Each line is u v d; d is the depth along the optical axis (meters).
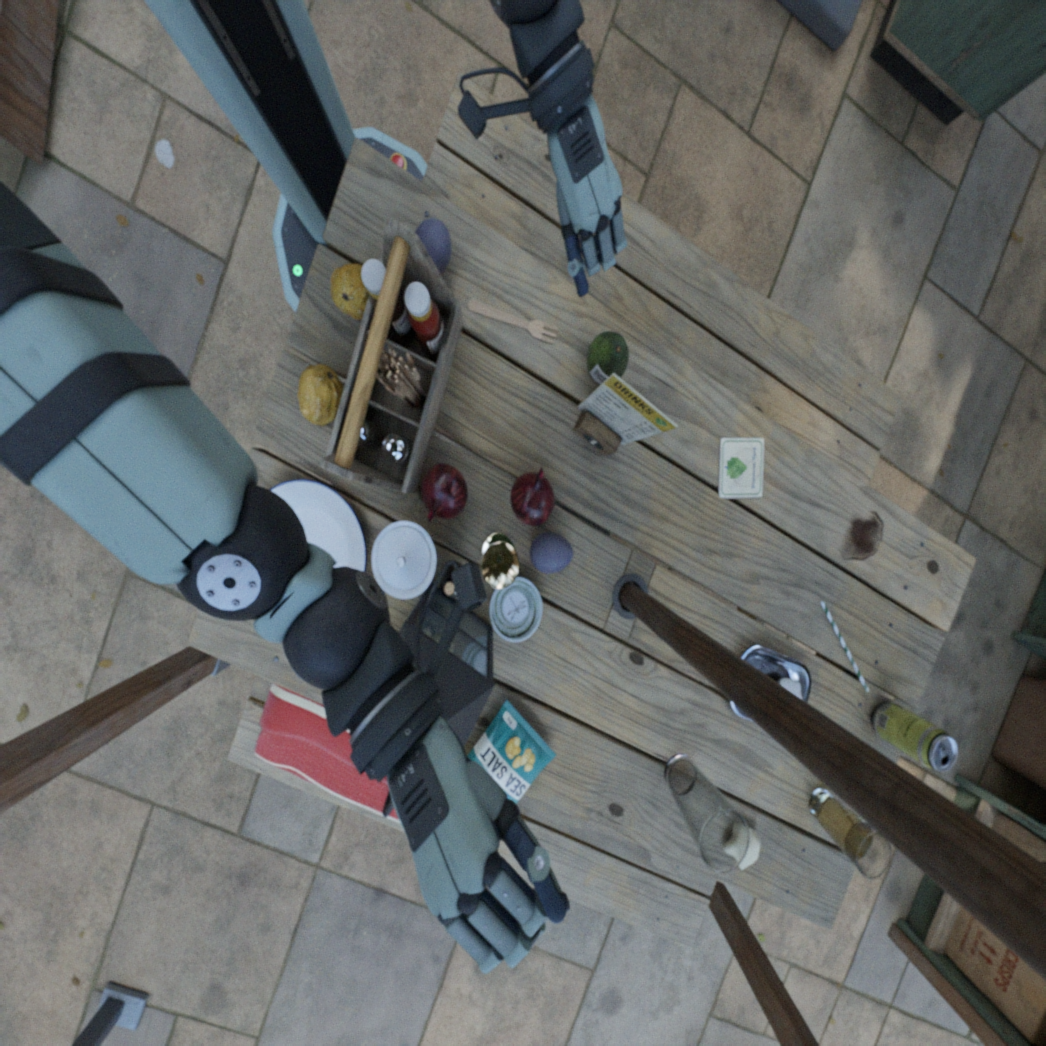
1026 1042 1.419
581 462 0.699
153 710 0.986
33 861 1.321
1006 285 1.617
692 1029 1.702
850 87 1.471
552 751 0.710
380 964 1.502
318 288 0.625
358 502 0.664
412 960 1.517
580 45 0.333
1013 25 1.229
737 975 1.709
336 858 1.448
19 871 1.318
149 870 1.370
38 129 1.135
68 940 1.353
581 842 1.090
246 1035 1.461
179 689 1.063
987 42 1.282
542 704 0.735
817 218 1.494
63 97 1.171
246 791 1.389
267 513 0.226
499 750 0.679
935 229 1.560
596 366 0.630
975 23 1.261
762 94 1.437
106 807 1.336
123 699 0.900
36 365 0.168
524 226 0.943
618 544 0.719
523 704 0.720
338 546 0.654
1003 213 1.591
